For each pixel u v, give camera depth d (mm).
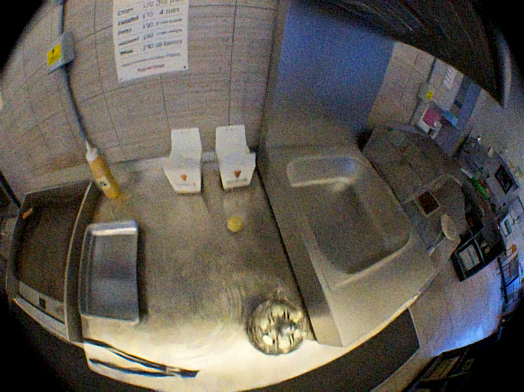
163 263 360
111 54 267
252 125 589
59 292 200
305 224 345
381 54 331
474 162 1078
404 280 264
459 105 1233
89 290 245
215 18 306
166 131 512
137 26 245
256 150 632
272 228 470
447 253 428
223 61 405
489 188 867
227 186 520
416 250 315
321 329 256
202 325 282
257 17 327
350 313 227
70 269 232
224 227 454
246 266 391
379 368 621
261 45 393
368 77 387
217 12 294
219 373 210
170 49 332
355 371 653
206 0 259
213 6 278
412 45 244
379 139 572
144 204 461
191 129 465
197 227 442
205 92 460
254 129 604
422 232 500
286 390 595
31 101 160
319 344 270
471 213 1220
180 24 289
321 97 418
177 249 392
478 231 889
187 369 202
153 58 332
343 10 238
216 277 363
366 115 494
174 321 274
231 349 254
